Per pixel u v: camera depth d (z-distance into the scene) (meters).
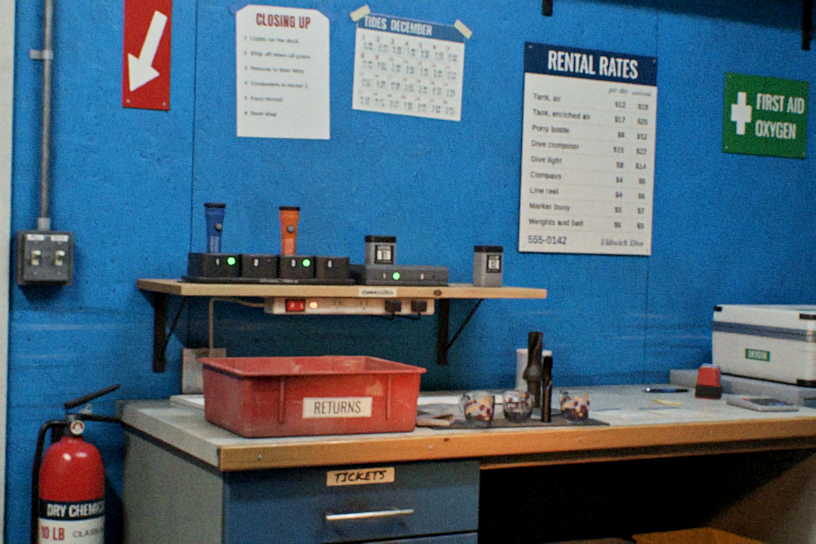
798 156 3.530
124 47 2.638
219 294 2.460
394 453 2.279
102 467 2.536
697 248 3.381
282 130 2.812
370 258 2.711
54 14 2.572
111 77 2.631
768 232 3.496
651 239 3.308
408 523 2.322
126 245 2.662
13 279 2.558
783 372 3.072
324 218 2.871
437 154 2.999
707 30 3.363
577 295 3.206
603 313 3.247
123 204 2.655
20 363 2.572
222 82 2.744
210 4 2.724
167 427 2.369
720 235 3.416
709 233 3.398
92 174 2.622
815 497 2.866
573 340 3.207
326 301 2.584
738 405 2.893
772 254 3.506
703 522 3.184
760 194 3.476
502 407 2.750
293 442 2.192
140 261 2.678
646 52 3.272
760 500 3.014
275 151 2.808
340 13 2.866
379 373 2.306
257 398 2.208
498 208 3.085
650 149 3.285
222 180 2.754
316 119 2.849
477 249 2.828
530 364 2.756
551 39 3.134
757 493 3.023
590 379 3.237
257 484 2.180
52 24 2.547
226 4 2.740
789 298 3.543
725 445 2.701
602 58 3.201
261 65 2.782
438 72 2.989
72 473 2.482
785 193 3.518
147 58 2.661
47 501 2.487
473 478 2.383
